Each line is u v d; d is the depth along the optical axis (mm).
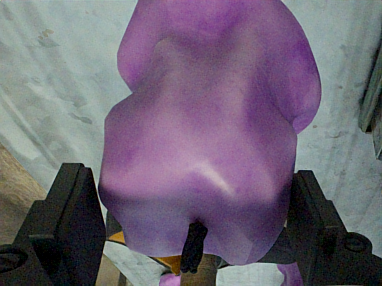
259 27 150
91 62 301
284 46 162
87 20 271
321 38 301
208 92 122
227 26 151
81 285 107
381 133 326
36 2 257
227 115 119
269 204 132
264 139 131
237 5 152
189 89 122
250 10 152
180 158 114
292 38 169
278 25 158
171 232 137
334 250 116
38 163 404
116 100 338
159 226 132
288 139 146
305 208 134
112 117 130
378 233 643
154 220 128
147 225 130
